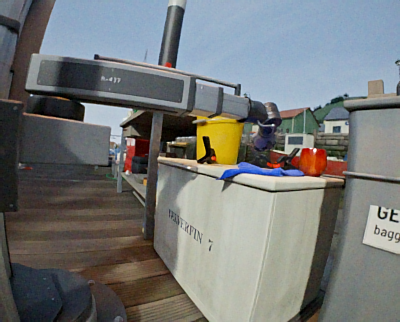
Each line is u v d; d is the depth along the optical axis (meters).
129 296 0.625
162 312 0.573
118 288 0.656
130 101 0.422
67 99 0.365
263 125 0.579
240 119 0.583
